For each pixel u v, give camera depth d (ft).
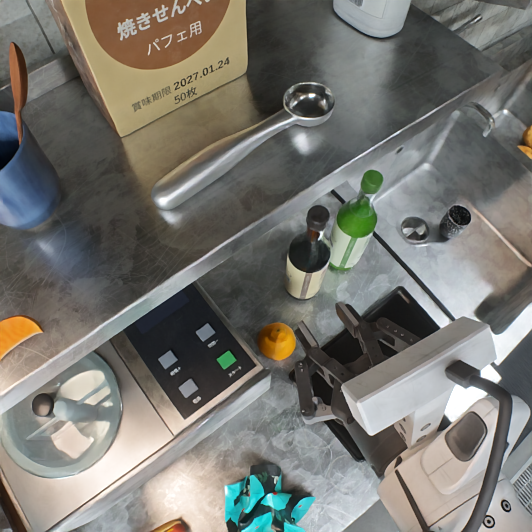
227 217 1.046
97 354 1.780
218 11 0.995
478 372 0.631
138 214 1.047
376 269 2.718
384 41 1.356
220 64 1.159
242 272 2.696
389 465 0.928
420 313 2.570
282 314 2.586
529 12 3.335
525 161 3.142
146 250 1.006
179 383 1.747
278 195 1.074
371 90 1.246
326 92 1.153
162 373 1.762
